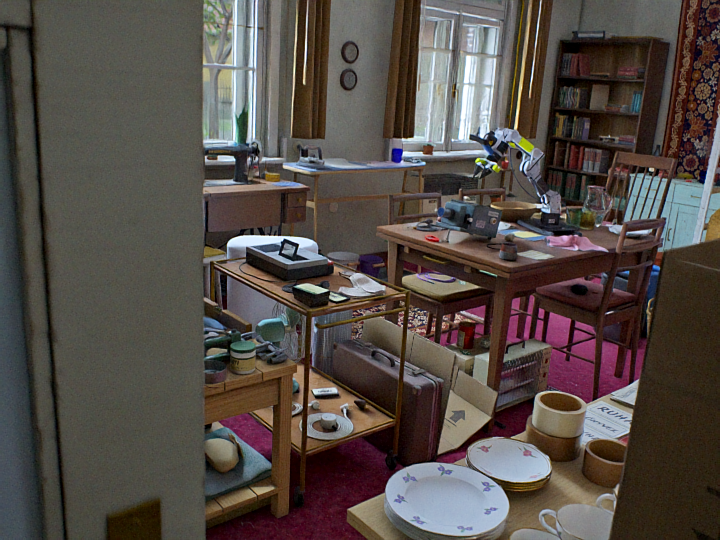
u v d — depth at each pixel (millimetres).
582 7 6360
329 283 2427
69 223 390
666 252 672
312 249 3384
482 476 1087
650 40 5572
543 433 1219
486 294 3306
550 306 3300
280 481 2180
